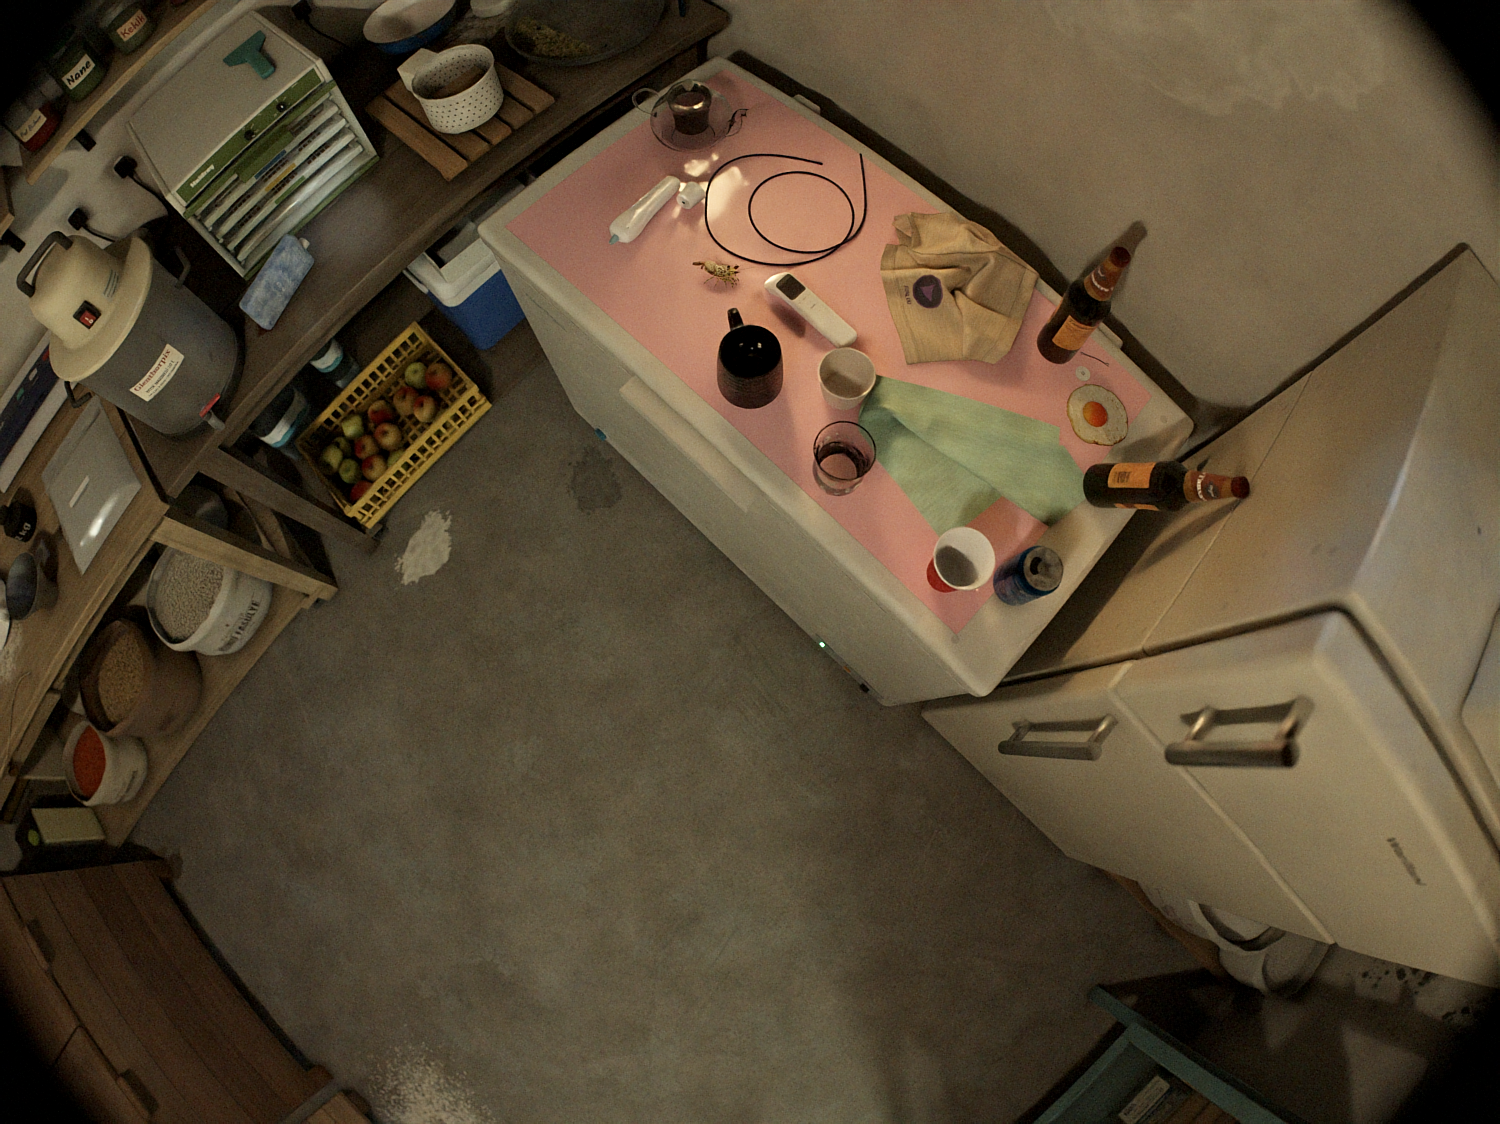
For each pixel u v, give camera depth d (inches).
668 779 71.54
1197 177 34.20
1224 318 40.65
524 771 71.66
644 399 44.32
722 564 75.76
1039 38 34.65
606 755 72.02
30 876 44.86
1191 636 27.07
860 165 47.09
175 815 69.81
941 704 64.32
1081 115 37.33
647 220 45.30
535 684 73.42
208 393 41.27
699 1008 66.71
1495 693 14.83
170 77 38.04
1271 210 31.55
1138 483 37.26
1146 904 65.12
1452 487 17.86
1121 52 31.27
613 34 49.83
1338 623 17.23
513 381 74.93
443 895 68.92
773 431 43.06
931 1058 65.16
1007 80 39.32
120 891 56.78
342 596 75.26
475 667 73.75
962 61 40.60
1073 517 42.03
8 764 41.16
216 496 70.66
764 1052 65.63
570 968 67.52
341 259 45.79
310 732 72.23
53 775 60.85
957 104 44.33
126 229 44.98
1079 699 34.76
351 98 49.45
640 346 44.27
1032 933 67.83
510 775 71.57
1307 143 26.33
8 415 40.92
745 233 45.86
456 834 70.28
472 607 74.99
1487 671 15.83
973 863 69.53
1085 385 43.58
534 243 45.93
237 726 72.22
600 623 74.63
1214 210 35.01
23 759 42.90
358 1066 64.22
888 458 42.66
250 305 41.46
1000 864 69.45
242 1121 46.20
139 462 42.96
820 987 67.12
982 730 55.70
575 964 67.62
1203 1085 40.08
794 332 44.35
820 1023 66.28
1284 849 26.38
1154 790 35.07
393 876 69.22
